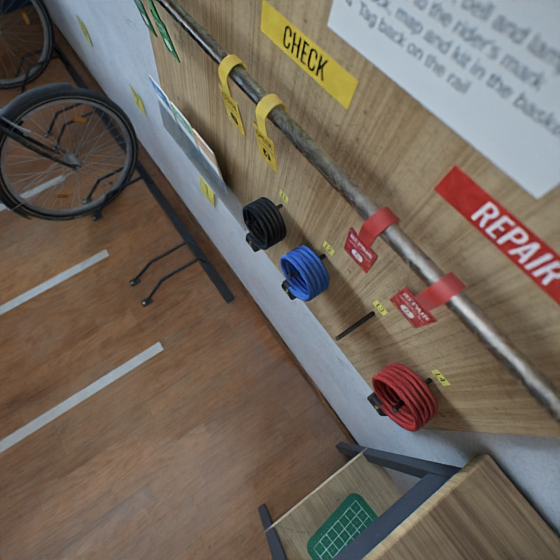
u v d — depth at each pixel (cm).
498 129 32.7
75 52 227.9
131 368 154.1
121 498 134.7
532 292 38.4
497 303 43.1
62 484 136.6
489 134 33.6
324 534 103.5
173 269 173.2
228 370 153.7
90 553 127.9
